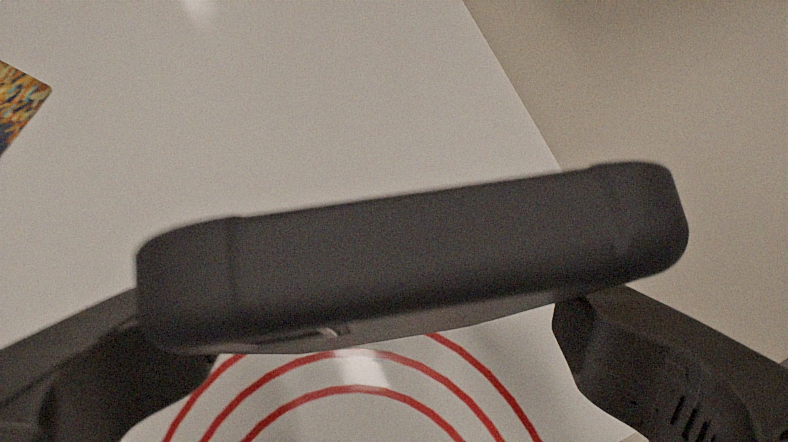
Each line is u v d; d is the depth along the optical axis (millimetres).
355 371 207
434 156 233
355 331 84
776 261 229
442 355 210
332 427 200
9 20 241
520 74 248
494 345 212
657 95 249
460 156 234
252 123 233
